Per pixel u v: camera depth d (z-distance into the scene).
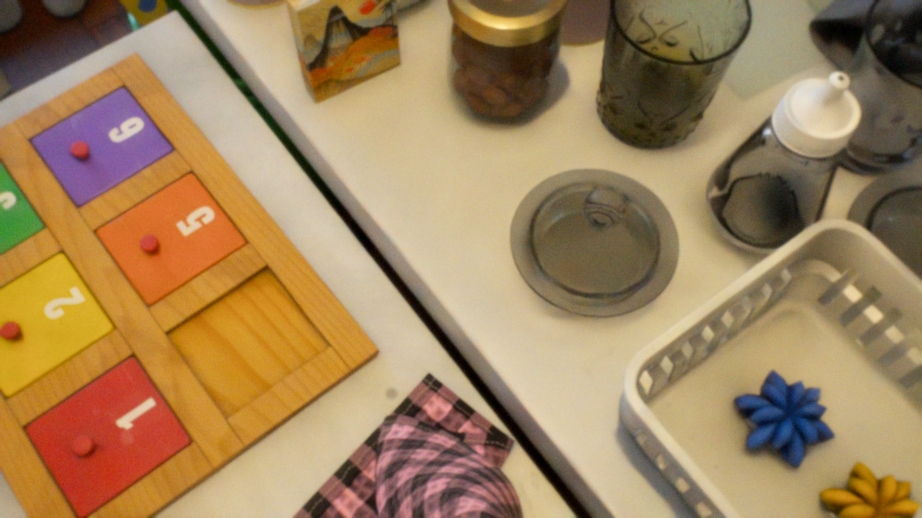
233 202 0.613
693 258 0.558
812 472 0.498
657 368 0.489
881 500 0.466
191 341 0.575
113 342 0.570
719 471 0.499
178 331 0.578
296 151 1.241
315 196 0.625
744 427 0.510
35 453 0.539
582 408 0.517
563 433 0.511
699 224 0.569
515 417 0.551
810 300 0.536
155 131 0.639
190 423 0.547
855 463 0.486
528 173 0.586
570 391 0.522
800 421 0.481
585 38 0.624
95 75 0.661
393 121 0.604
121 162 0.628
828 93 0.450
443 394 0.560
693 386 0.520
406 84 0.617
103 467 0.535
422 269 0.556
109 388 0.557
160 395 0.555
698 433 0.508
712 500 0.421
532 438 0.545
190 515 0.532
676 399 0.517
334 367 0.562
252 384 0.562
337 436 0.552
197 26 1.320
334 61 0.583
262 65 0.625
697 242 0.563
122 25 1.589
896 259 0.474
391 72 0.622
